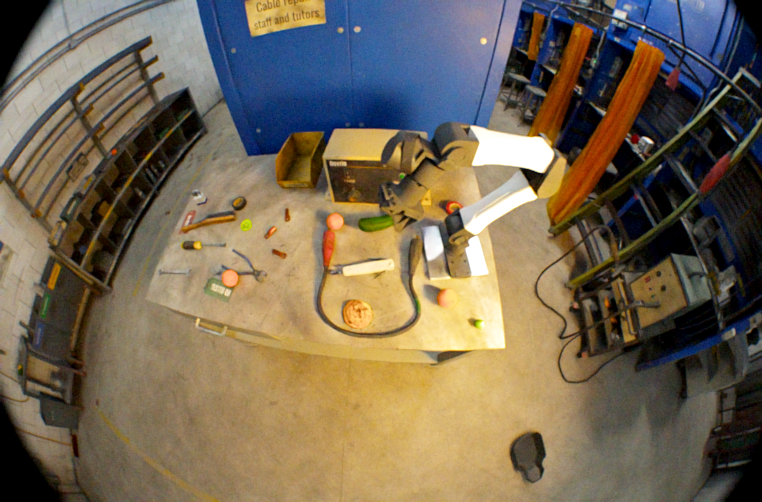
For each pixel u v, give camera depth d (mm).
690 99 683
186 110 2251
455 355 865
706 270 694
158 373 1090
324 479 915
